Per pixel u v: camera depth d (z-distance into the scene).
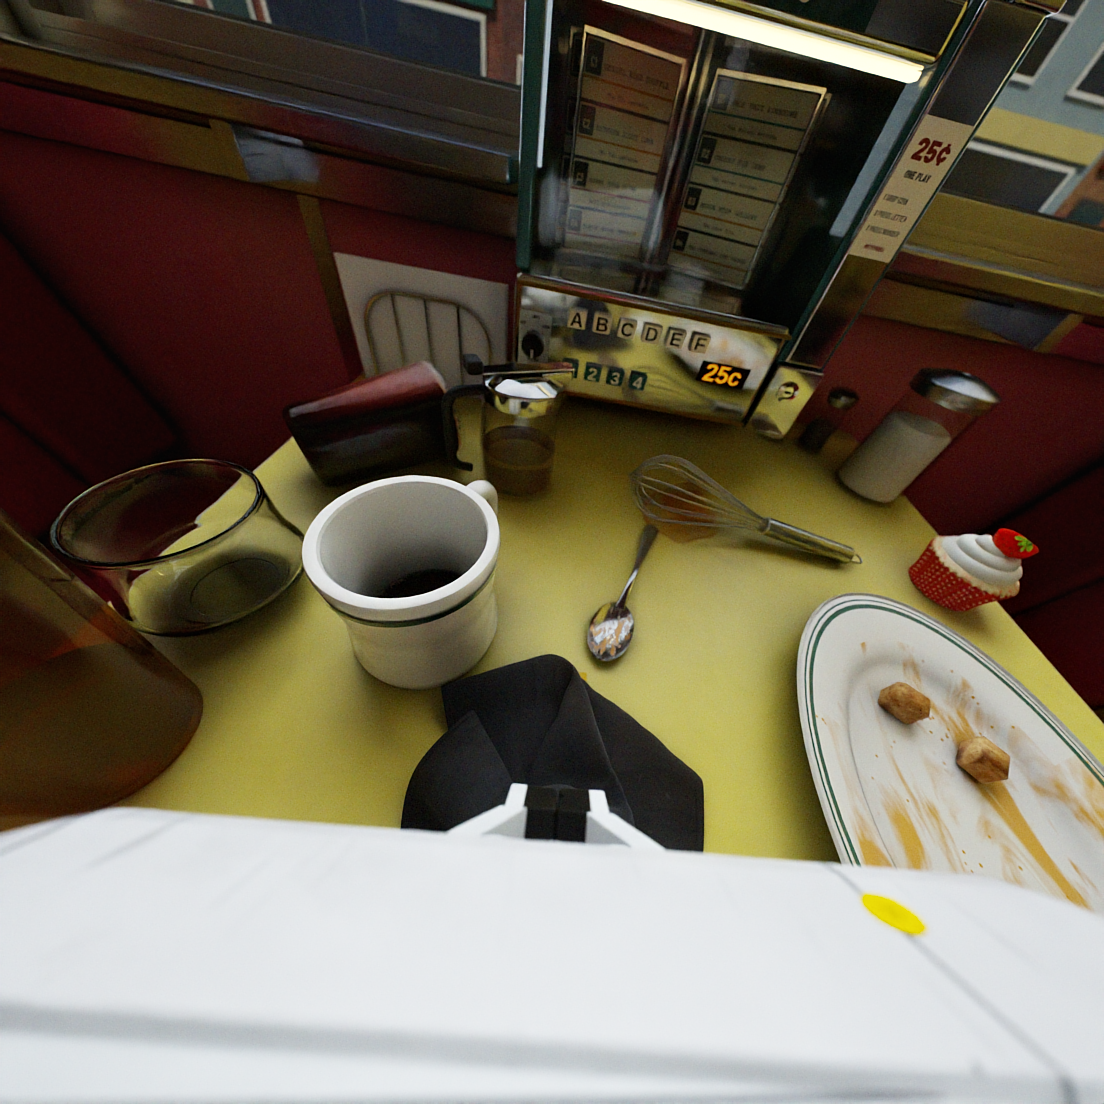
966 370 0.506
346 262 0.359
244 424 0.631
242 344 0.534
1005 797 0.223
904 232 0.285
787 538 0.345
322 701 0.207
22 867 0.057
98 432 0.532
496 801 0.137
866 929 0.059
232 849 0.065
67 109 0.369
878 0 0.213
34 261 0.473
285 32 0.392
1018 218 0.440
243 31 0.390
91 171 0.407
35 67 0.289
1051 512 0.619
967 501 0.665
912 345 0.487
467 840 0.073
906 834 0.201
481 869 0.065
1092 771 0.227
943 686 0.265
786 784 0.217
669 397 0.390
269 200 0.417
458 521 0.220
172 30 0.392
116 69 0.288
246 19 0.388
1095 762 0.231
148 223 0.438
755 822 0.201
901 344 0.487
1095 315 0.369
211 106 0.299
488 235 0.429
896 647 0.276
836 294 0.316
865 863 0.177
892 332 0.478
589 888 0.063
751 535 0.367
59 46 0.328
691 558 0.331
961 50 0.224
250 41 0.394
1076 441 0.571
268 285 0.478
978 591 0.312
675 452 0.451
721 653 0.269
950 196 0.430
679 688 0.246
